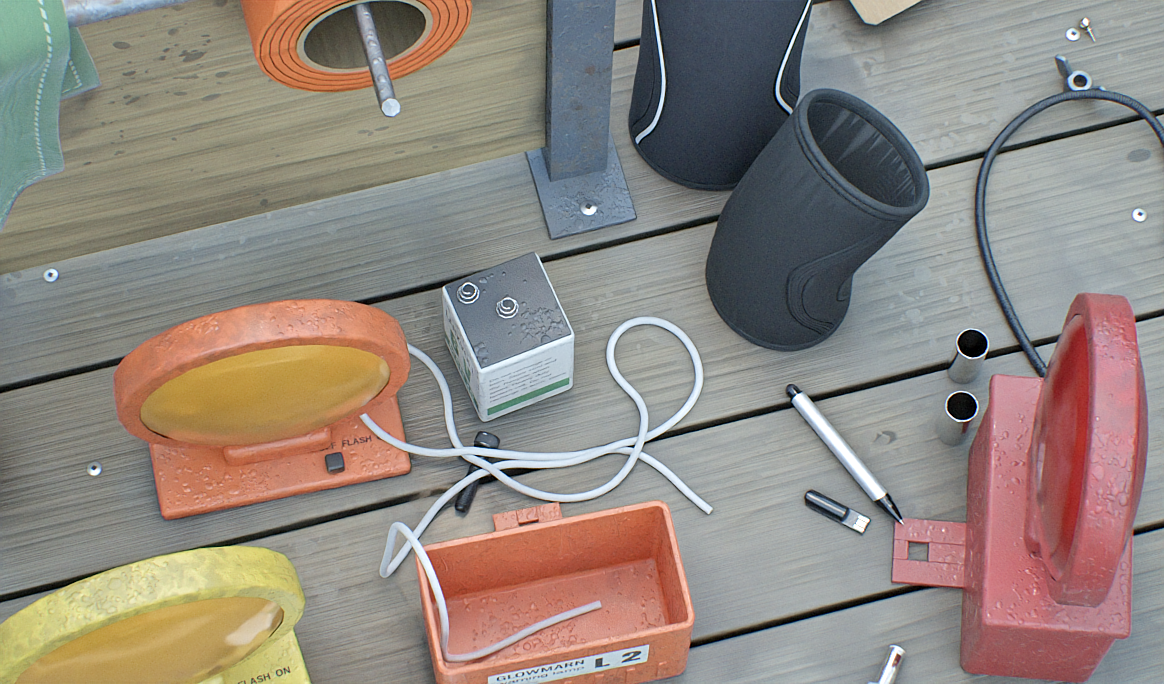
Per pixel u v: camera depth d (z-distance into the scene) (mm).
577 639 1952
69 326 2032
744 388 2021
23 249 1973
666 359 2028
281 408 1874
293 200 2013
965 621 1938
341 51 1730
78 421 2007
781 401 2019
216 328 1817
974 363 1988
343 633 1957
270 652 1819
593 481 1996
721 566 1976
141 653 1667
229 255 2052
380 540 1980
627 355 2029
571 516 1866
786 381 2024
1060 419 1721
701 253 2057
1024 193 2076
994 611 1834
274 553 1698
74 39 1561
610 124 2091
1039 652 1890
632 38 2116
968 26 2122
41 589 1974
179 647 1675
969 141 2089
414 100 1921
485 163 2079
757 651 1956
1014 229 2066
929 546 1978
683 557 1978
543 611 1959
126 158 1890
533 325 1928
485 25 1850
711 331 2036
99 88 1794
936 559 1974
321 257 2052
